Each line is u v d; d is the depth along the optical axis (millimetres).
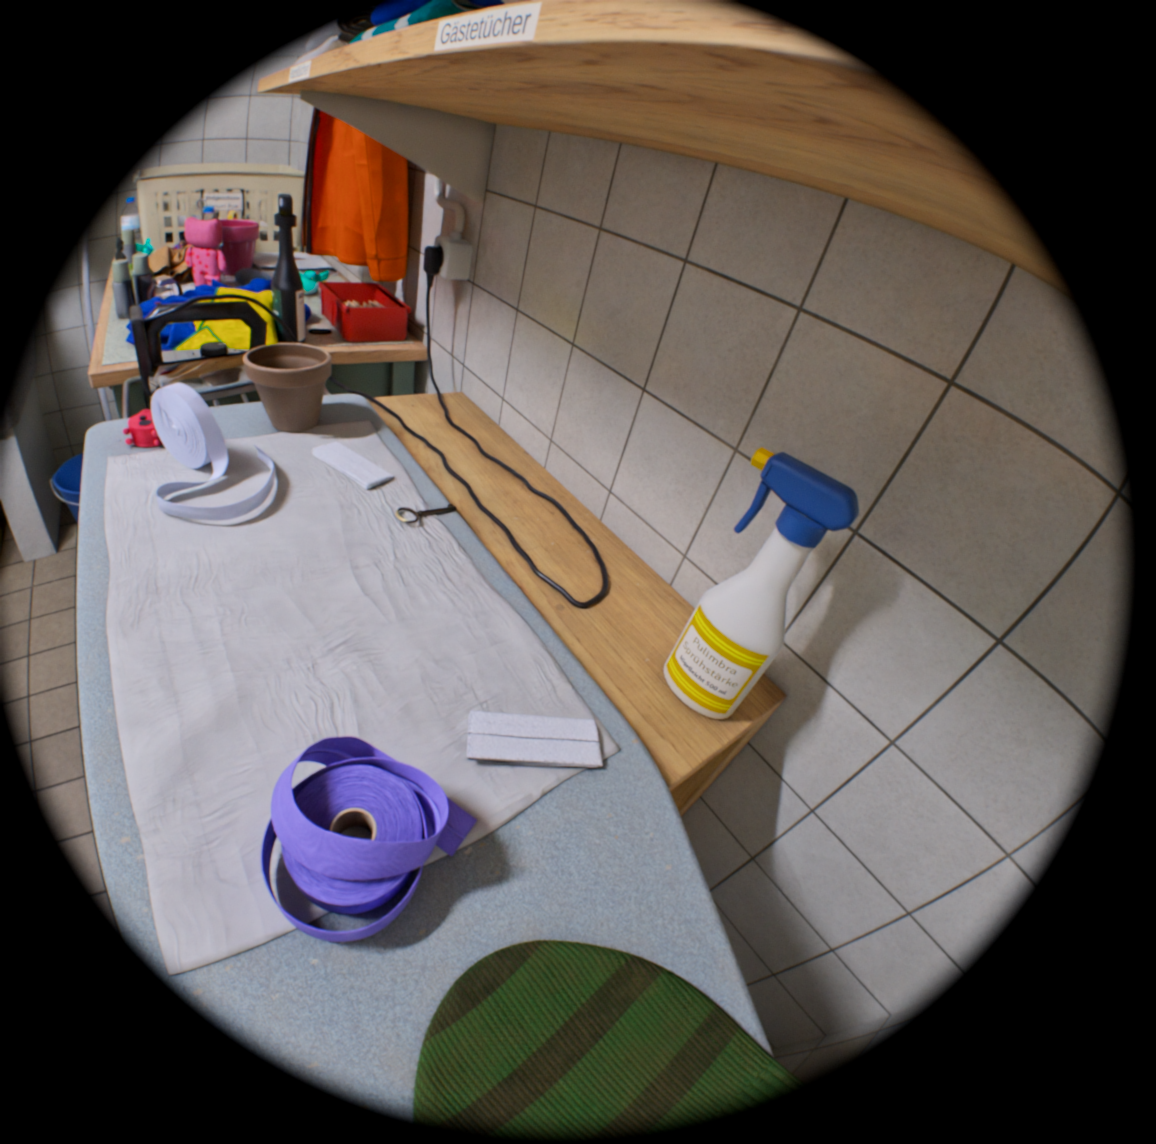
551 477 788
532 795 373
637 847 360
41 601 1298
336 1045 230
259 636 423
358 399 797
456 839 334
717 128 267
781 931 632
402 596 497
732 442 535
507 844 343
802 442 473
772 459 375
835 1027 579
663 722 480
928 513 397
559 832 357
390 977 266
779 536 394
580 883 333
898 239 360
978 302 328
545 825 359
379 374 1053
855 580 462
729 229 473
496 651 470
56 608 1299
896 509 418
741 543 556
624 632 562
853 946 540
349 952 270
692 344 544
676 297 545
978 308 329
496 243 780
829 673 505
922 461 392
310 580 485
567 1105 225
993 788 390
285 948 262
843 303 409
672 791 670
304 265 1301
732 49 121
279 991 244
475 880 320
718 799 678
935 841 442
